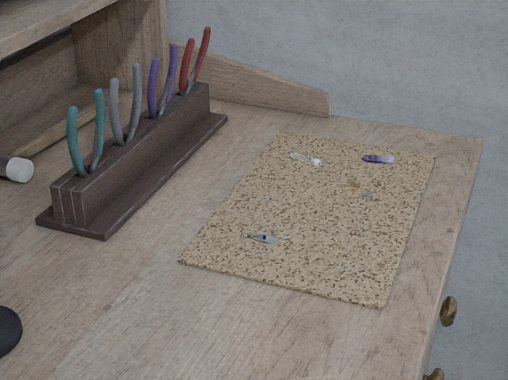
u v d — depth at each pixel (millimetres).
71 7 764
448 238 722
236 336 601
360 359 577
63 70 1035
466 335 1147
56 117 972
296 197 784
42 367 572
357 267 675
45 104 1009
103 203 745
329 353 583
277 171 834
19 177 808
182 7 1054
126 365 573
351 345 591
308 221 743
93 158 736
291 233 724
